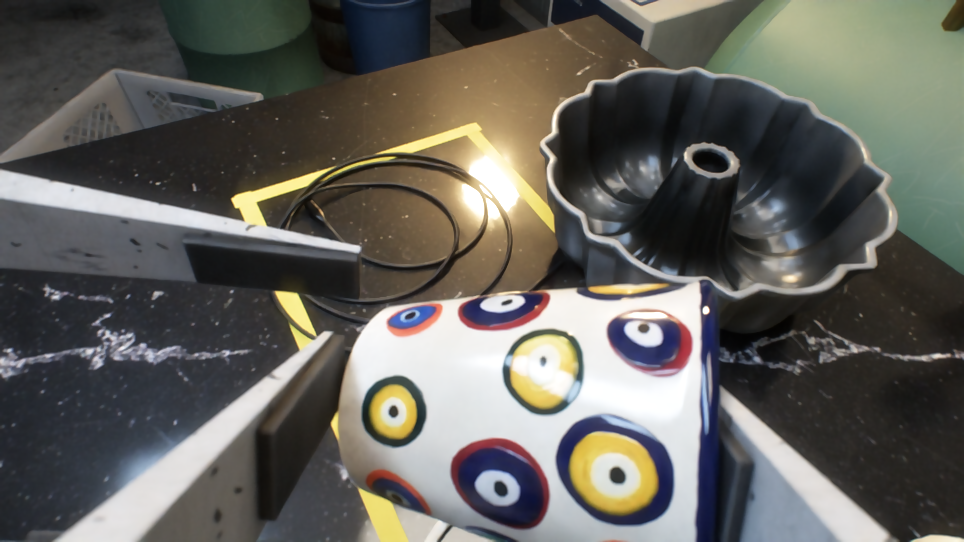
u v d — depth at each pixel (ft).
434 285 1.567
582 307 0.299
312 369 0.283
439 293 1.550
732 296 1.182
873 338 1.516
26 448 1.237
